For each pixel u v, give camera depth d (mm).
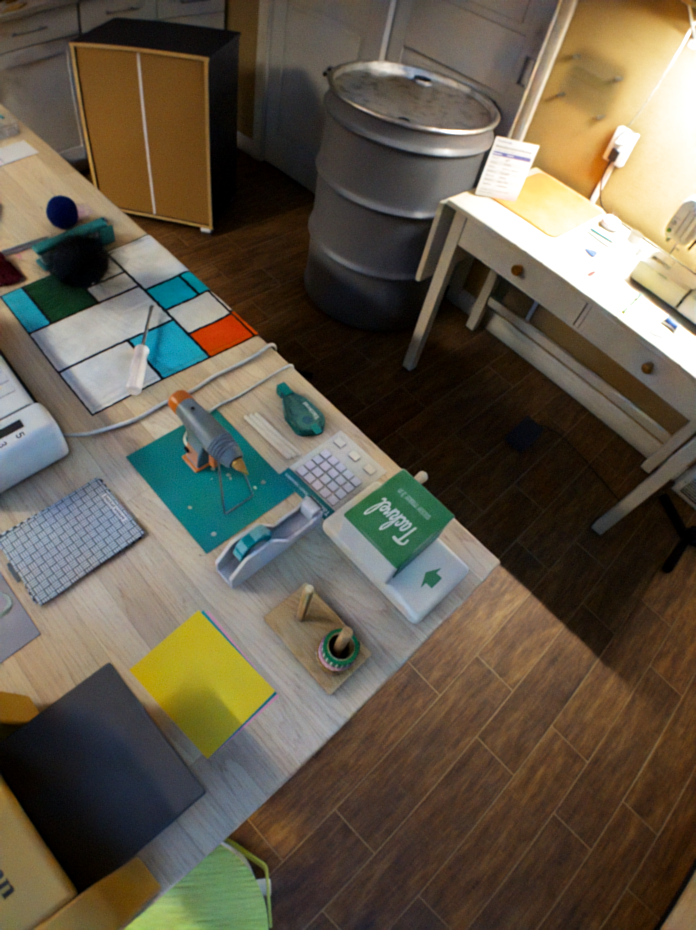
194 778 467
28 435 613
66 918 328
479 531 1802
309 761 1336
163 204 2327
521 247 1465
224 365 821
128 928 808
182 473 704
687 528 1908
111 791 448
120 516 651
